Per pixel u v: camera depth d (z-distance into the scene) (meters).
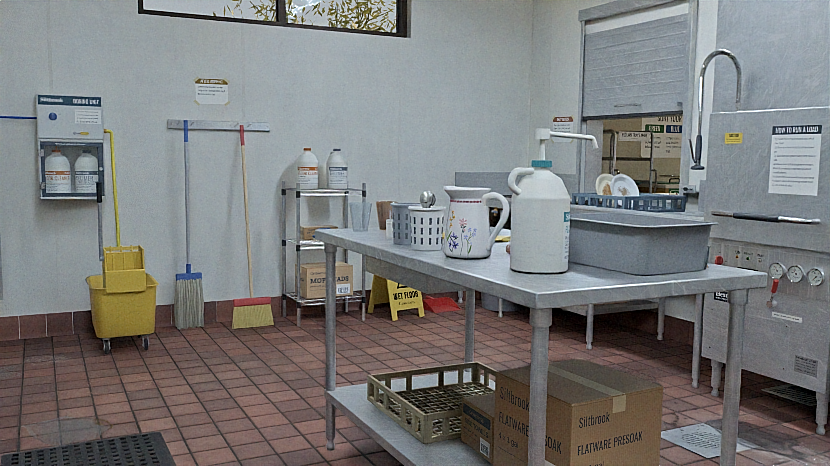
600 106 5.529
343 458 2.986
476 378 3.123
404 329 5.203
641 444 2.099
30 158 4.735
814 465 2.972
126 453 2.985
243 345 4.712
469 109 6.119
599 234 2.027
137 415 3.439
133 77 4.956
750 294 3.548
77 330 4.957
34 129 4.728
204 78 5.159
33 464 2.865
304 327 5.224
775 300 3.429
